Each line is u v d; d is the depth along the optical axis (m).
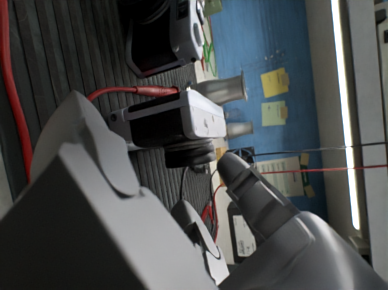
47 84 0.112
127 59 0.183
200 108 0.142
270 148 0.677
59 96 0.117
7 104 0.093
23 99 0.099
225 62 0.692
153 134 0.133
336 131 0.477
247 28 0.654
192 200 0.304
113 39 0.172
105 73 0.157
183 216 0.150
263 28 0.638
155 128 0.132
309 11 0.558
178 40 0.164
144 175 0.191
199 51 0.177
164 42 0.168
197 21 0.185
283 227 0.074
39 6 0.112
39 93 0.106
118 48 0.176
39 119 0.105
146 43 0.175
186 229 0.143
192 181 0.315
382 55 0.327
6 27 0.093
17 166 0.093
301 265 0.052
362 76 0.330
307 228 0.065
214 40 0.696
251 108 0.682
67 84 0.124
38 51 0.109
